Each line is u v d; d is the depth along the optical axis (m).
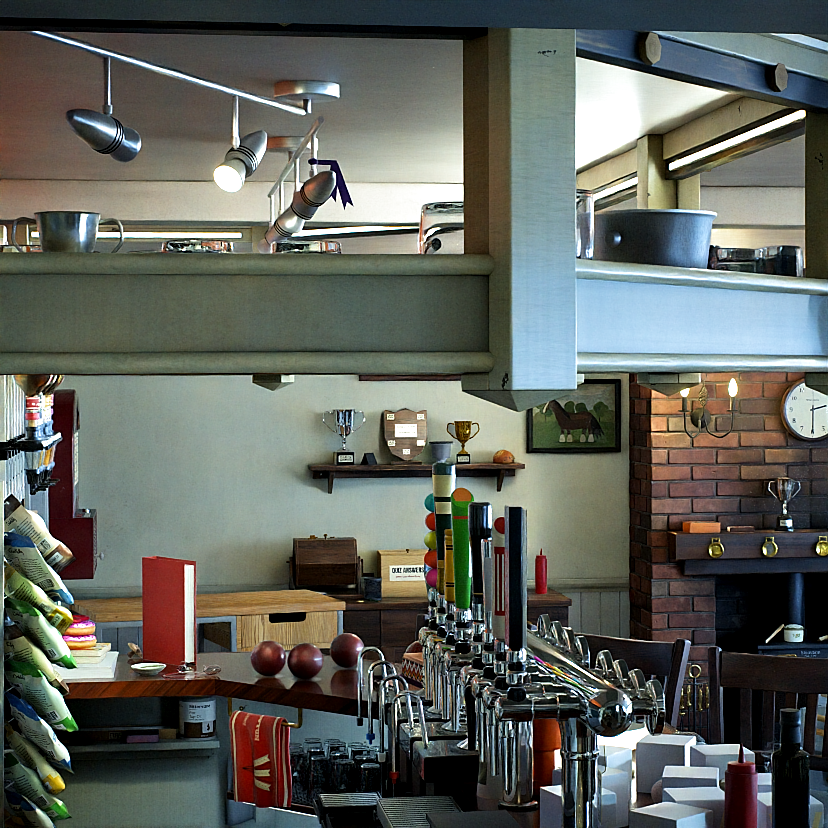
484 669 3.227
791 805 3.066
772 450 8.863
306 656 5.257
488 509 3.324
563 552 9.195
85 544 8.135
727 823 3.246
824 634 9.204
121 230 2.293
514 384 2.214
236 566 8.982
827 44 2.843
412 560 8.843
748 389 8.845
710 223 2.705
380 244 7.169
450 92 3.333
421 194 4.889
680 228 2.657
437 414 9.101
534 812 3.674
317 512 9.030
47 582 4.202
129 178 4.753
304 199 3.464
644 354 2.448
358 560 8.844
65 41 2.521
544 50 2.229
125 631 8.917
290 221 3.853
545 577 8.948
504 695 3.107
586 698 2.990
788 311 2.789
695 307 2.574
